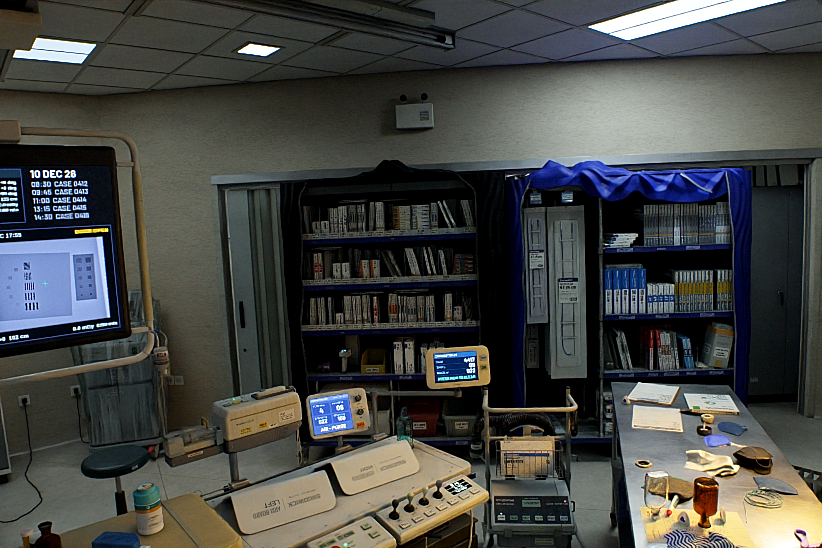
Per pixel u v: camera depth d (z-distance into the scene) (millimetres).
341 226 4078
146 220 4969
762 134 4458
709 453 2125
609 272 3963
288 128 4776
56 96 4676
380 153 4734
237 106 4793
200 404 5112
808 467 3785
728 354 3940
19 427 4621
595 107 4549
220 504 2134
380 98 4686
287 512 2006
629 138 4552
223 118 4814
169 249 4979
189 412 5130
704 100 4470
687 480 1986
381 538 1886
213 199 4885
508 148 4643
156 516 1801
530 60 4457
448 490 2171
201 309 5013
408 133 4698
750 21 3579
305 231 4114
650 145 4544
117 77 4333
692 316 3914
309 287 4123
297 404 2413
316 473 2147
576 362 4088
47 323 2273
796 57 4371
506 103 4605
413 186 3983
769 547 1557
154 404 4435
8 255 2171
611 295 3979
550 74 4551
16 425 4606
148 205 4953
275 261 5002
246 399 2328
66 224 2303
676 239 3900
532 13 3346
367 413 2666
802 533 1609
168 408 5143
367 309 4171
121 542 1631
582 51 4238
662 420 2557
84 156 2335
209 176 4878
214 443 2242
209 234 4933
